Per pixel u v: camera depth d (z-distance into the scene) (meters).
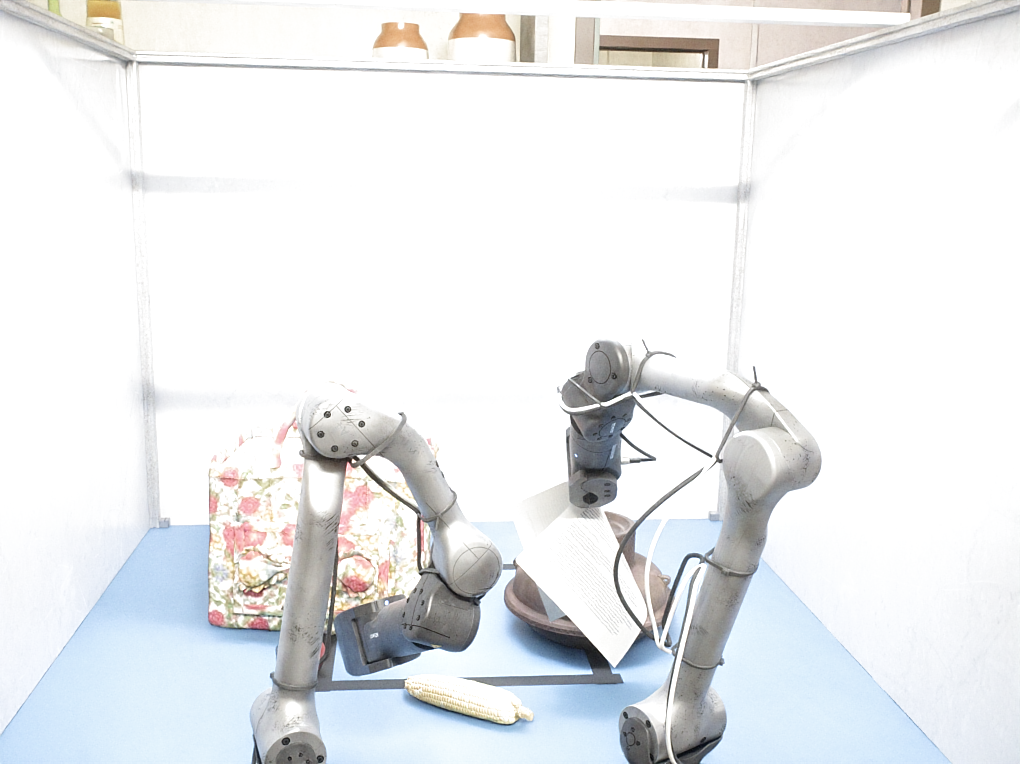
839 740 1.389
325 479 1.051
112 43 1.809
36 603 1.492
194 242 2.063
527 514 1.427
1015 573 1.201
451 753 1.339
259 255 2.080
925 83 1.410
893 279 1.502
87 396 1.731
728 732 1.403
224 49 2.518
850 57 1.648
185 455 2.148
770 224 2.009
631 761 1.106
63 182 1.608
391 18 2.535
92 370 1.758
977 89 1.282
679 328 2.196
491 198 2.102
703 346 2.209
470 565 1.100
